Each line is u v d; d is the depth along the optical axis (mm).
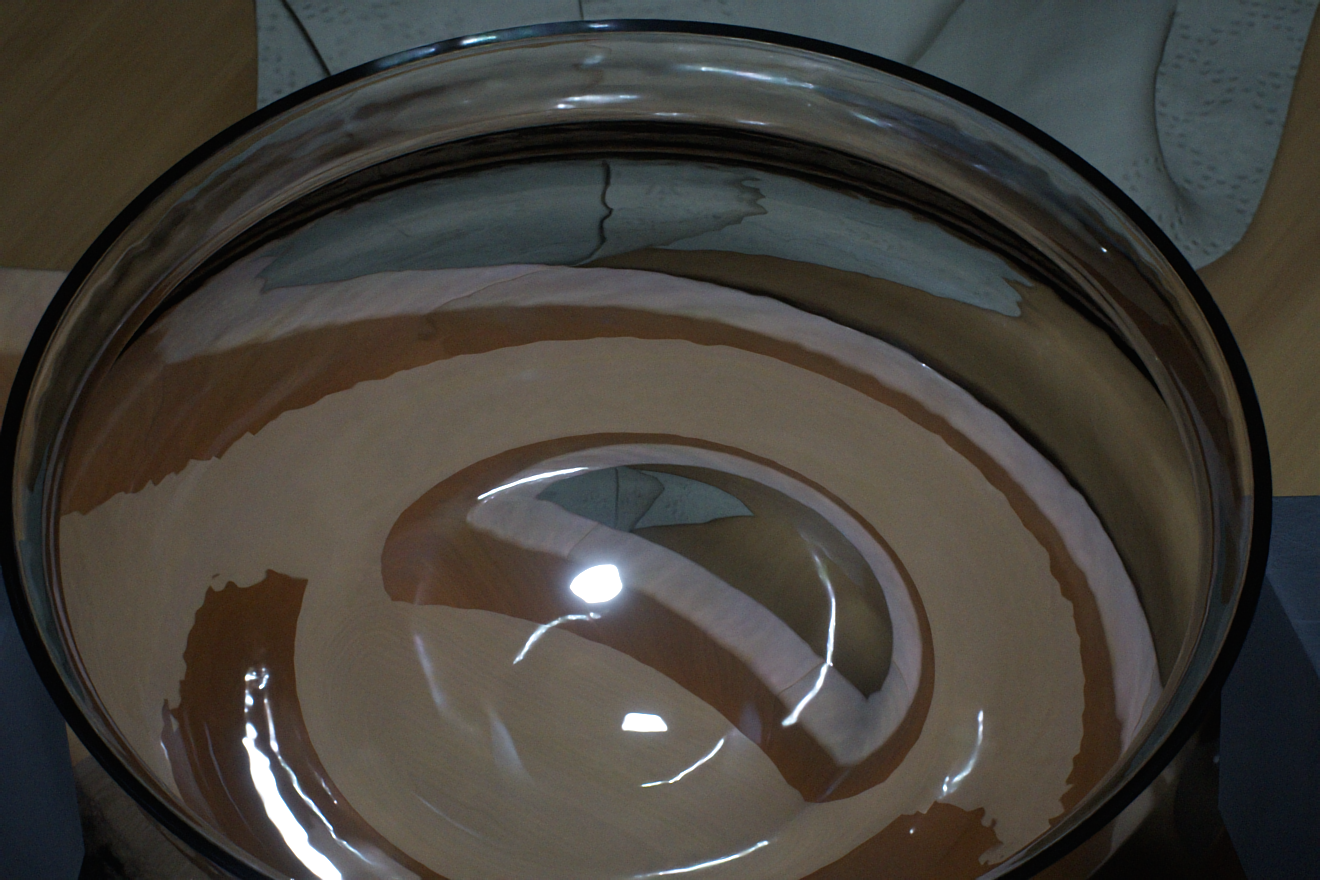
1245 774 207
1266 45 577
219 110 603
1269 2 580
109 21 614
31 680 201
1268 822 200
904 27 568
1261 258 563
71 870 211
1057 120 556
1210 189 568
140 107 606
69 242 597
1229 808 213
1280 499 207
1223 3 581
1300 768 190
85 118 606
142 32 612
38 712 203
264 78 602
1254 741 203
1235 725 209
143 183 599
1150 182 555
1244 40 578
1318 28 578
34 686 202
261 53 603
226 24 610
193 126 602
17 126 608
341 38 576
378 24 577
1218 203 566
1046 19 570
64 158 604
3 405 503
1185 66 578
